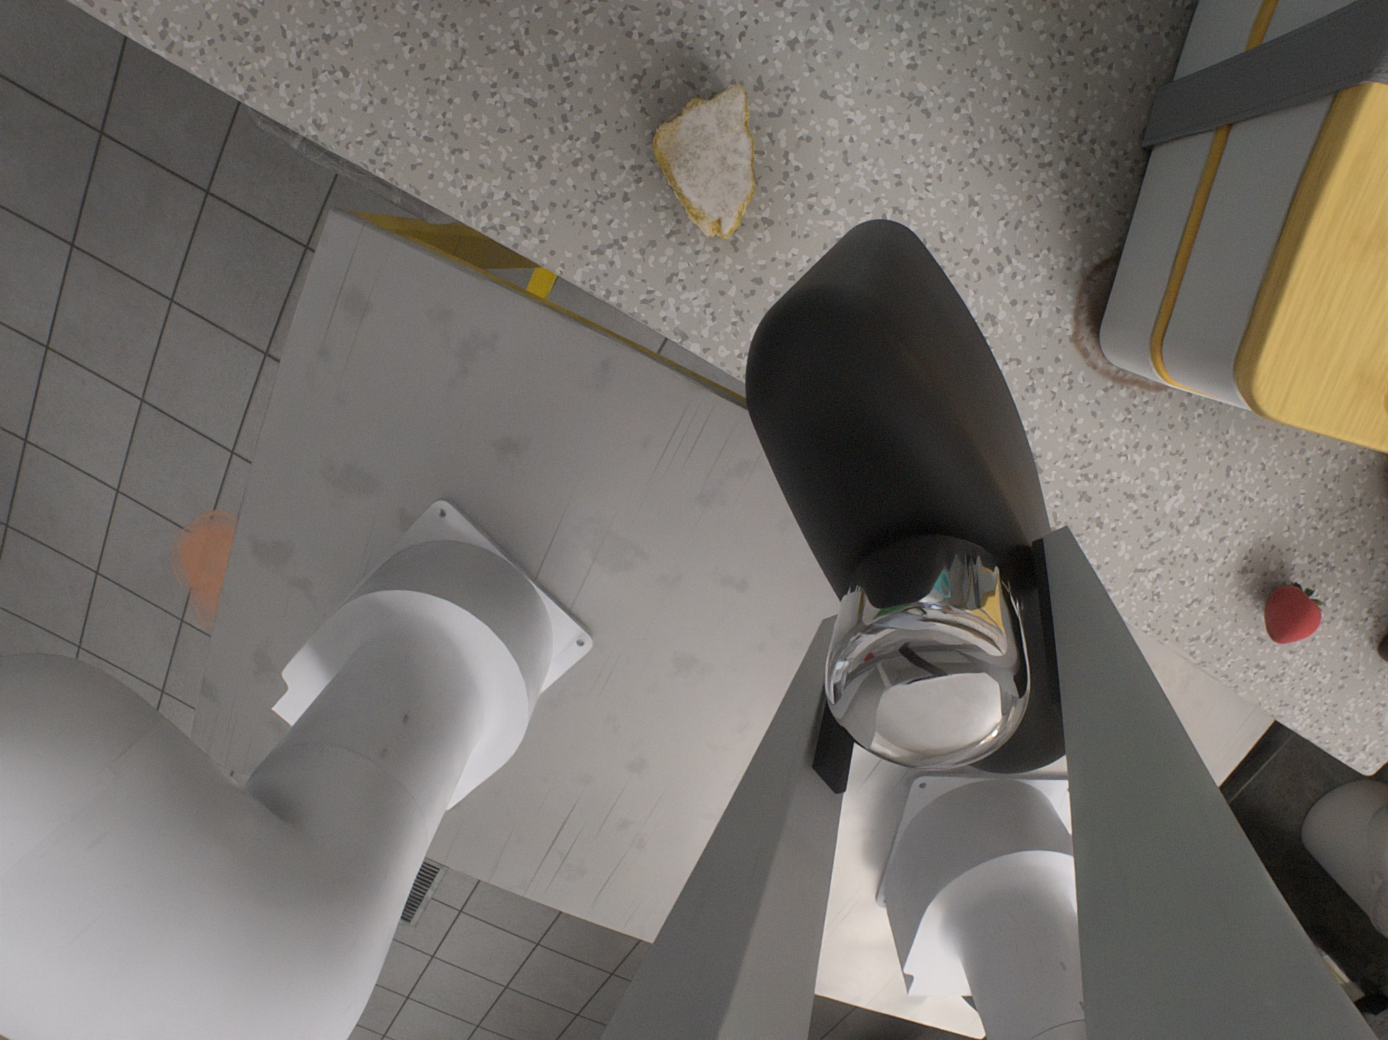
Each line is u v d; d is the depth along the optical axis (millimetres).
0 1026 168
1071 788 65
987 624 81
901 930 462
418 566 383
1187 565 298
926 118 242
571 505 419
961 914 422
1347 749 333
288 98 237
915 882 453
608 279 260
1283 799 1220
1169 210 223
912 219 253
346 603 357
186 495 1229
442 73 236
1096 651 77
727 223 234
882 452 96
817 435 98
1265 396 177
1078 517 290
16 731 171
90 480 1219
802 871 85
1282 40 178
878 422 95
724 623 444
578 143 245
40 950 164
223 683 461
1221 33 207
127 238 1081
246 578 435
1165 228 224
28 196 1057
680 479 414
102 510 1238
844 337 95
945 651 81
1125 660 73
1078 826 61
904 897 467
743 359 270
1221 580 300
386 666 326
